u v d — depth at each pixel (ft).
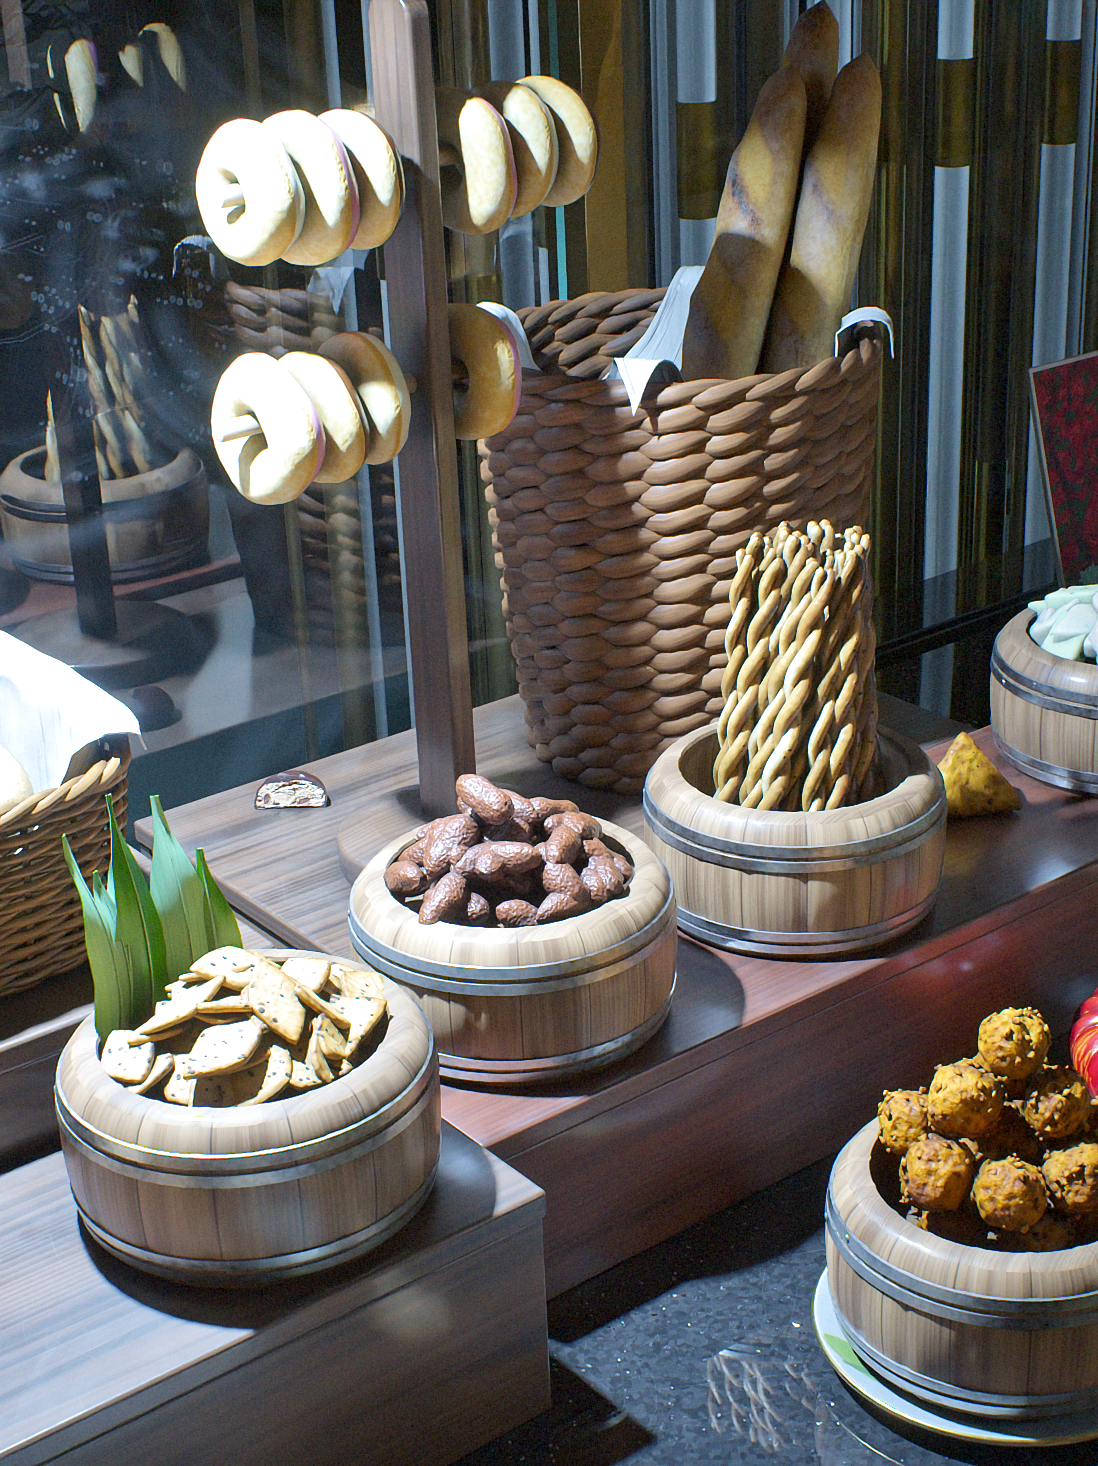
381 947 4.097
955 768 5.012
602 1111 4.110
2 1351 3.418
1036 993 4.838
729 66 6.902
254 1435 3.506
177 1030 3.581
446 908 4.077
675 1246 4.317
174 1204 3.450
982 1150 3.862
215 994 3.630
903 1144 3.901
